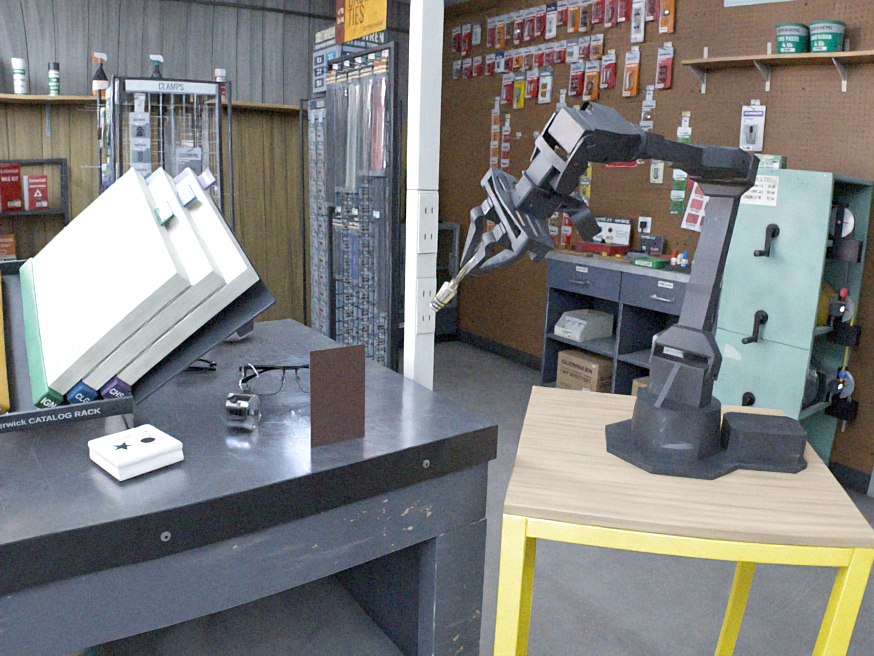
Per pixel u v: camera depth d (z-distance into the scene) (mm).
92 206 854
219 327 772
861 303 2692
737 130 3093
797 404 2497
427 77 917
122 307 697
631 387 3481
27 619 534
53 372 689
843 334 2520
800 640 1792
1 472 630
